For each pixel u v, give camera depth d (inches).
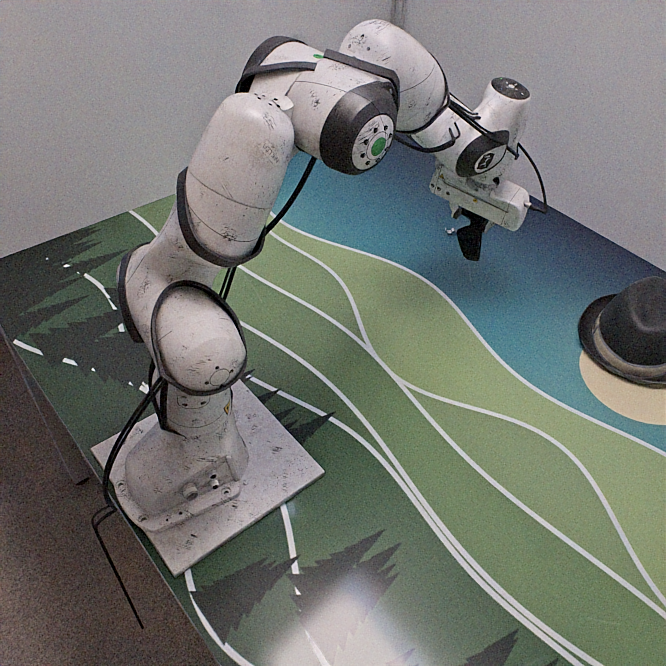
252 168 28.19
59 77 52.17
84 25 51.16
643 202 58.91
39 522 75.06
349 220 63.96
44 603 68.55
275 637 35.64
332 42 68.18
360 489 42.46
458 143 41.41
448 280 58.02
